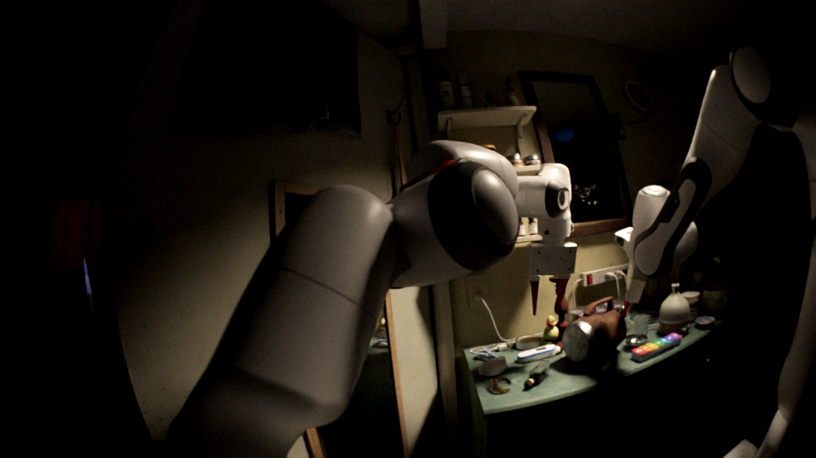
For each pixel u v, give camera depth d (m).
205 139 0.423
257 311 0.155
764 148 0.571
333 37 0.719
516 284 0.942
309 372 0.146
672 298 0.525
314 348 0.153
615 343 0.544
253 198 0.505
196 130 0.399
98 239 0.946
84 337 0.682
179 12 0.329
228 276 0.443
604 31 0.883
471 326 0.948
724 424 0.386
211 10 0.389
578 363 0.587
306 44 0.620
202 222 0.413
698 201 0.238
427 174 0.309
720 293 0.446
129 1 0.362
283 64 0.537
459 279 0.967
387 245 0.220
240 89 0.470
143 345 0.286
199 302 0.388
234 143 0.476
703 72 0.826
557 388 0.497
